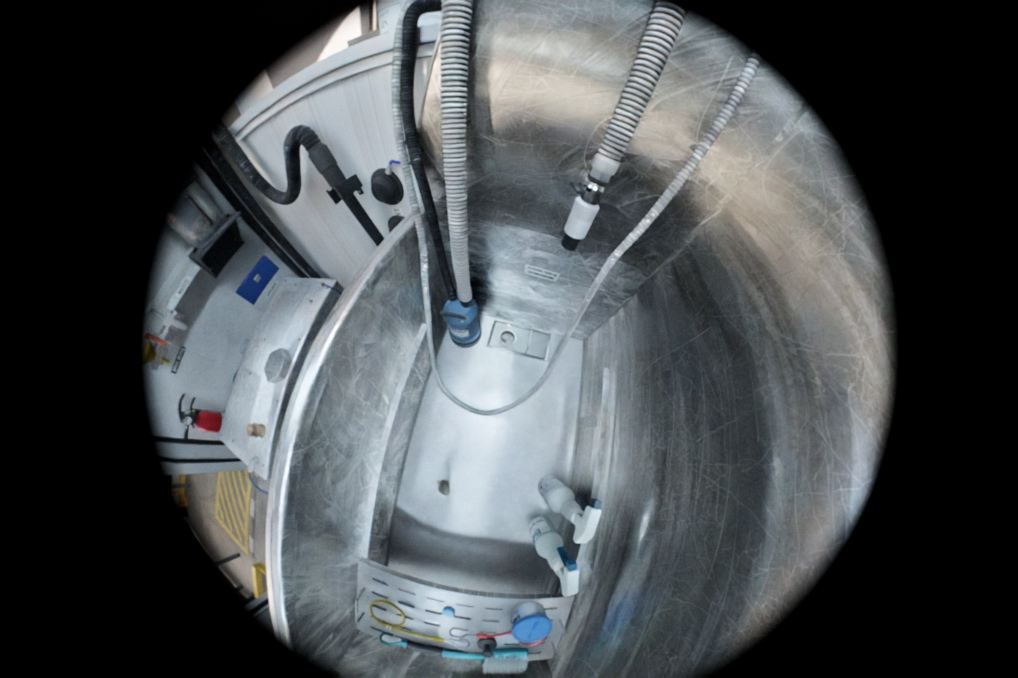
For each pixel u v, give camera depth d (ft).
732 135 0.238
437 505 1.318
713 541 0.301
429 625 0.468
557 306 1.725
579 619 0.547
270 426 0.536
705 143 0.306
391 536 1.086
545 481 1.455
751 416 0.376
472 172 0.740
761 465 0.281
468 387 1.804
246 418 0.480
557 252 1.166
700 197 0.547
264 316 0.738
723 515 0.325
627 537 0.687
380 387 0.985
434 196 0.880
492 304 1.904
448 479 1.437
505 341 2.300
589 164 0.618
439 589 0.639
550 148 0.587
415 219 0.833
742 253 0.462
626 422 1.116
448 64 0.223
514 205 0.904
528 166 0.686
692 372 0.708
